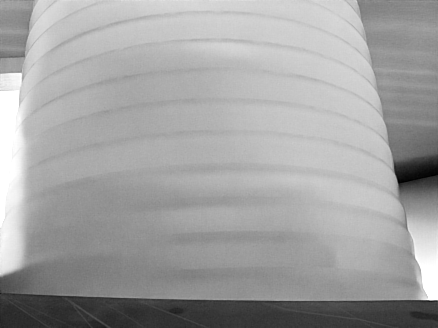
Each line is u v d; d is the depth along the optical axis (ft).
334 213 0.273
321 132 0.288
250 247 0.255
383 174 0.309
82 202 0.273
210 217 0.259
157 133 0.275
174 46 0.288
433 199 0.690
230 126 0.276
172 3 0.296
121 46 0.294
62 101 0.298
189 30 0.291
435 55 0.512
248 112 0.279
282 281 0.251
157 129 0.276
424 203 0.692
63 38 0.312
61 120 0.295
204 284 0.248
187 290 0.247
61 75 0.304
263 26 0.296
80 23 0.308
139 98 0.282
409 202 0.705
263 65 0.289
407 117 0.618
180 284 0.248
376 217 0.287
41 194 0.288
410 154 0.706
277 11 0.302
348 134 0.297
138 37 0.293
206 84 0.281
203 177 0.265
